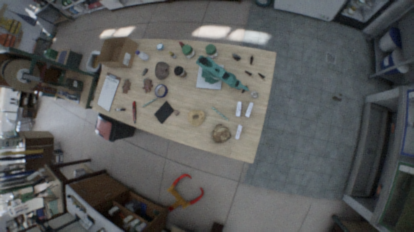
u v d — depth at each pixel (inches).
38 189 110.11
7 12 66.84
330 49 61.66
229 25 73.74
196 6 79.31
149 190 74.49
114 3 84.26
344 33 60.24
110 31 93.92
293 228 57.33
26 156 63.39
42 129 110.58
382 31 48.86
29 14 88.21
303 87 63.47
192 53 37.13
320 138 59.73
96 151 85.57
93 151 86.31
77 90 46.87
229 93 36.05
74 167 91.08
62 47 113.45
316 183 57.82
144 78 41.55
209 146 35.84
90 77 48.89
